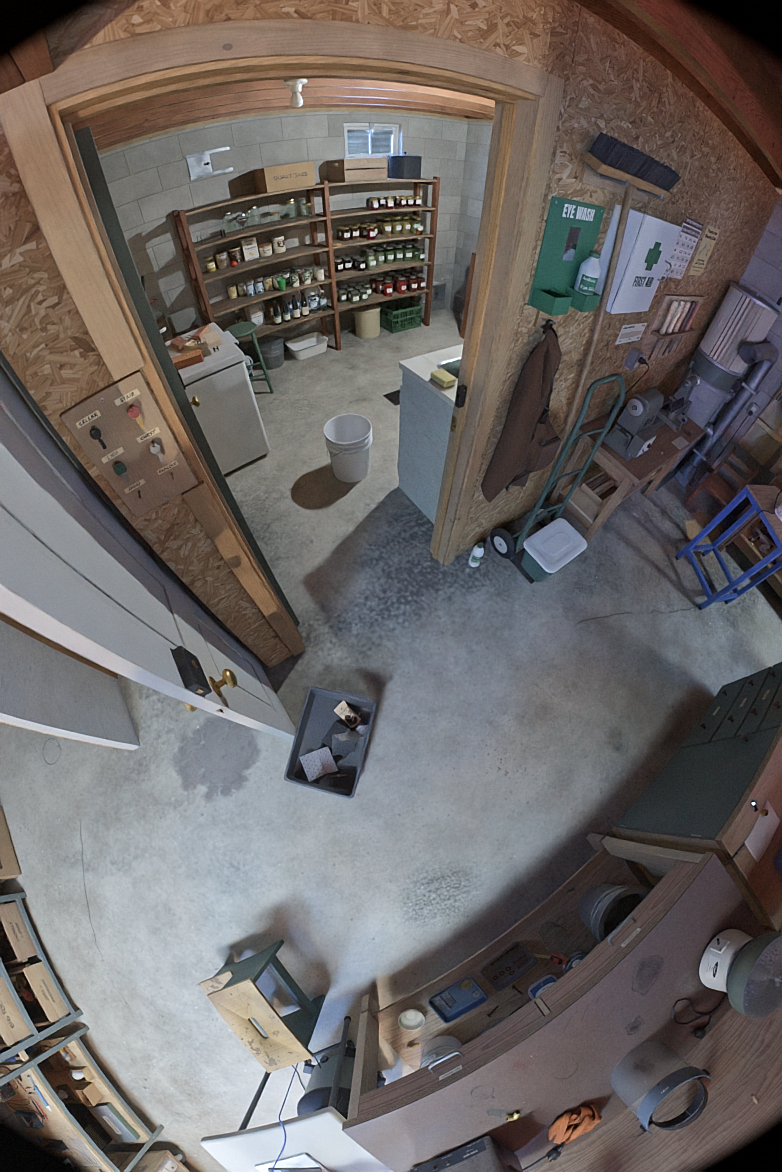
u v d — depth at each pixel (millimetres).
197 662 778
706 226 864
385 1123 380
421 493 2201
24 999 727
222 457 2320
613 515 2356
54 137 147
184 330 2544
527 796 1559
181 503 807
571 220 676
